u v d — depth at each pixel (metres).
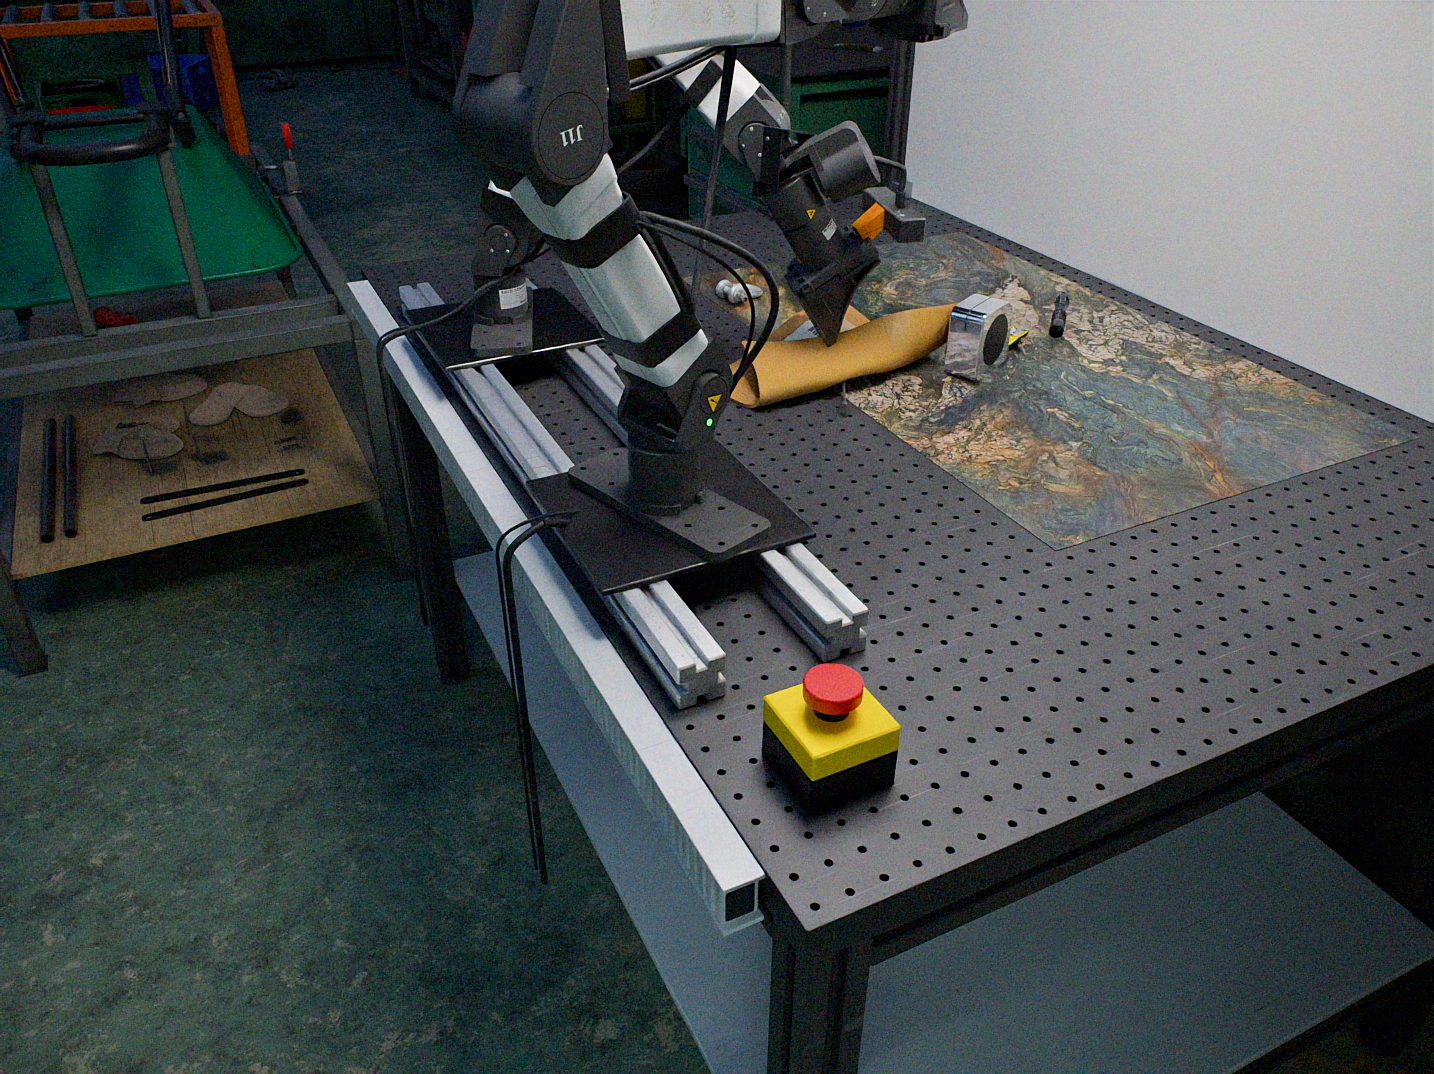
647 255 0.828
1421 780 1.839
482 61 0.724
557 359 1.339
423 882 1.665
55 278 2.059
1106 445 1.181
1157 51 1.435
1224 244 1.413
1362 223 1.243
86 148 1.729
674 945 1.292
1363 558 0.998
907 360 1.317
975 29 1.731
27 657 2.061
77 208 2.132
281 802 1.802
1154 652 0.885
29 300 2.018
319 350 2.929
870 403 1.269
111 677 2.070
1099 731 0.808
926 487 1.108
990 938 1.299
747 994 1.237
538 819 1.092
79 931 1.592
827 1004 0.734
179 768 1.868
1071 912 1.330
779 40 0.827
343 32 7.373
